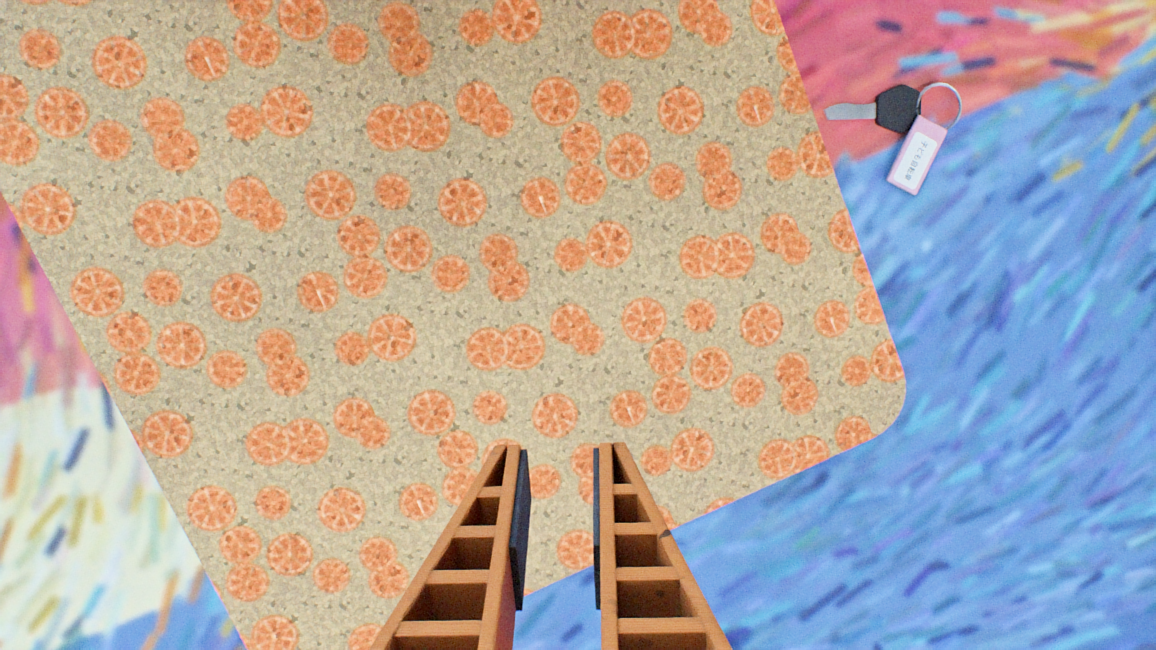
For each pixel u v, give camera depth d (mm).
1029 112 422
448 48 381
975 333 436
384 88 380
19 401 382
